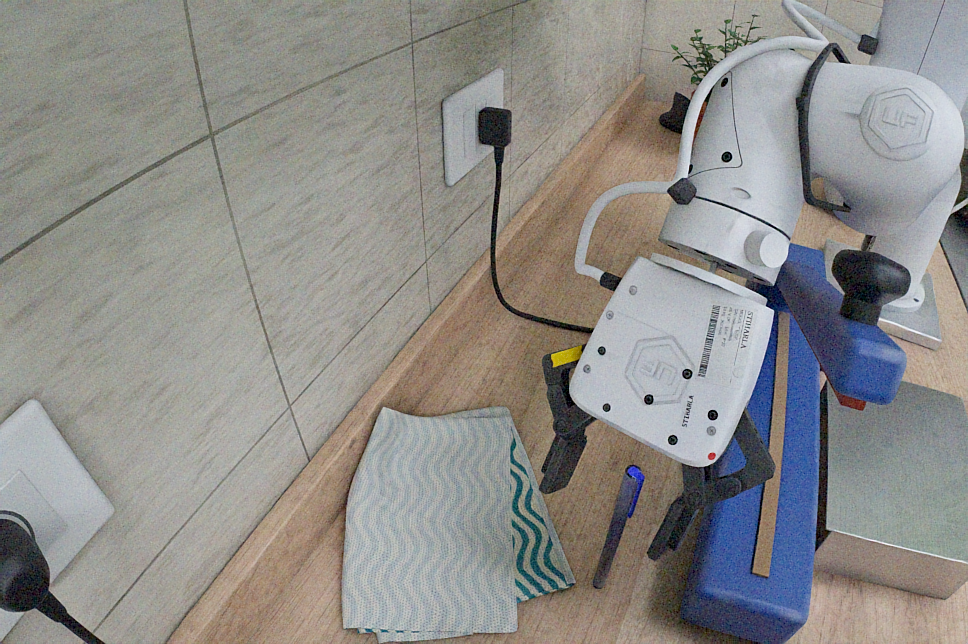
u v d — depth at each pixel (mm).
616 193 339
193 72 243
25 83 167
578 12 761
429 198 507
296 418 400
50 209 193
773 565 351
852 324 280
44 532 204
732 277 730
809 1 1039
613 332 335
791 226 302
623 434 526
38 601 175
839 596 384
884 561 370
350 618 371
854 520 373
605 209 867
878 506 381
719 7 1131
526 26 604
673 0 1164
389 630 367
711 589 341
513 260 709
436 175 508
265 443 371
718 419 298
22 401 197
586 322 654
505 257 678
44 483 204
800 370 503
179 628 309
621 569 417
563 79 775
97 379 234
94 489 232
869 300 284
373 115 394
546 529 442
